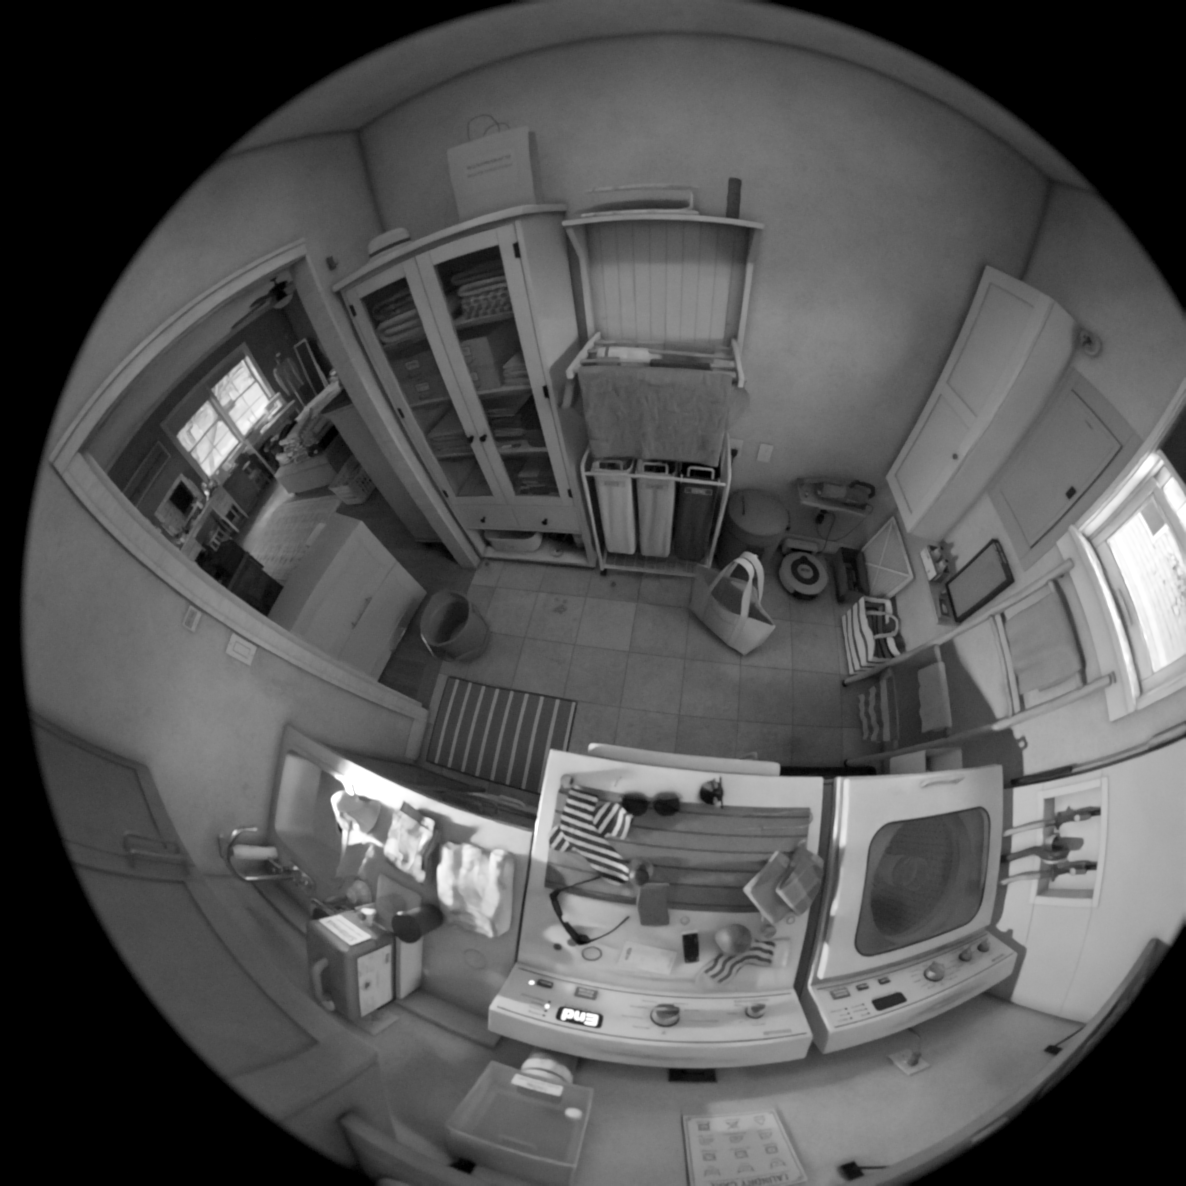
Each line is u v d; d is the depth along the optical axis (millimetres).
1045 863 369
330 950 295
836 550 2110
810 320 940
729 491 1876
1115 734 288
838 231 577
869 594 1892
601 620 1968
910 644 1504
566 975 528
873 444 1366
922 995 309
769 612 1966
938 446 1024
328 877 578
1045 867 363
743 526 1637
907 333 828
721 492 1894
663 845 687
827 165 352
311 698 927
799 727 1661
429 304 710
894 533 1686
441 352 886
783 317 962
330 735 1014
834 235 597
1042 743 580
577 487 1537
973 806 613
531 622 1972
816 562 2020
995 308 457
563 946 568
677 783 753
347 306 623
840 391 1182
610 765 776
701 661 1845
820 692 1739
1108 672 352
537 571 2132
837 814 692
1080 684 445
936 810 631
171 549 331
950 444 943
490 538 2071
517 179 420
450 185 472
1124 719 266
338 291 572
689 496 1453
